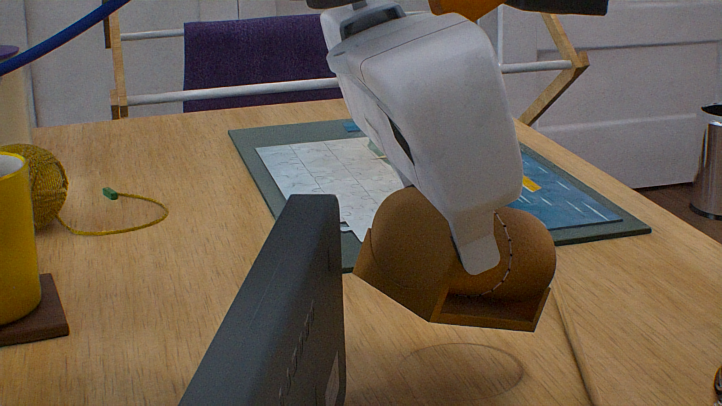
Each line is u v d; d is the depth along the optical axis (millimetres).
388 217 550
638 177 3218
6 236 624
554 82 1560
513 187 439
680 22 3100
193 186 939
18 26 2769
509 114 432
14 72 994
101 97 2897
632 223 797
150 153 1049
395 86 425
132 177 971
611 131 3147
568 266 732
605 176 930
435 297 515
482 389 568
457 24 452
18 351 625
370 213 833
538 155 982
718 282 693
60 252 788
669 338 617
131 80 2905
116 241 808
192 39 1844
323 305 479
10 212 623
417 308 523
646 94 3153
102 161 1027
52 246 801
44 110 2866
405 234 538
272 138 1069
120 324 661
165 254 779
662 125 3187
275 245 458
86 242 807
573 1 493
